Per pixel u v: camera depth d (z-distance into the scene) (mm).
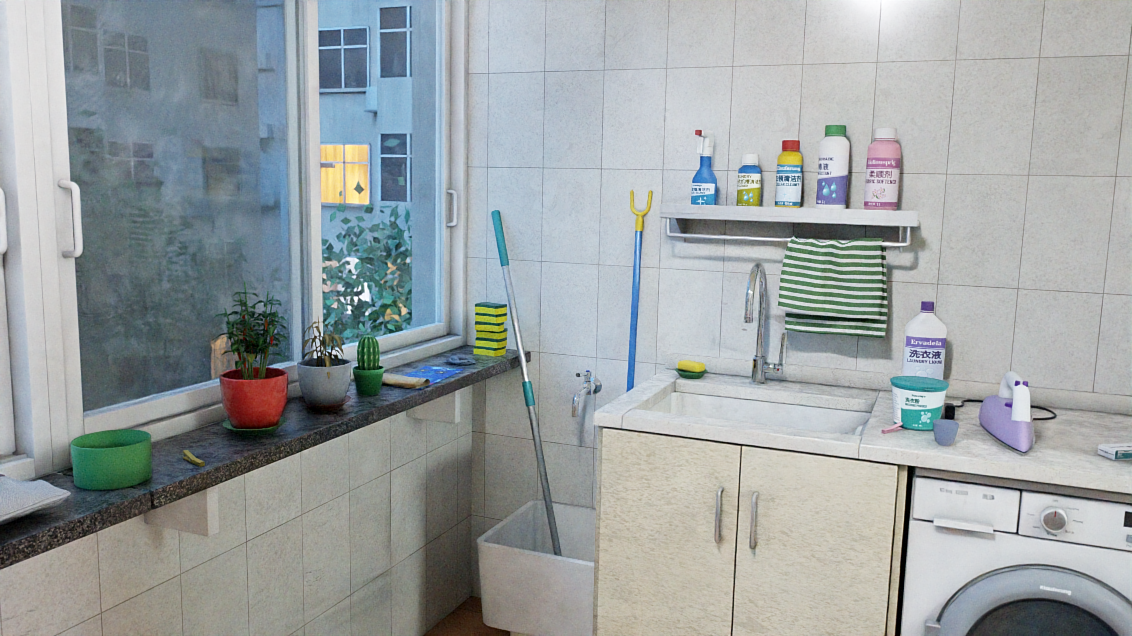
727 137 2698
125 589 1836
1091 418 2328
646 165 2803
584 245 2914
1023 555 1978
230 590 2115
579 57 2843
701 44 2693
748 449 2142
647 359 2880
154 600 1907
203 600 2038
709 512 2198
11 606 1608
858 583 2082
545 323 3000
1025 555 1976
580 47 2837
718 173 2721
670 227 2798
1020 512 1969
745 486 2156
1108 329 2381
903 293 2563
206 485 1718
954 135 2464
